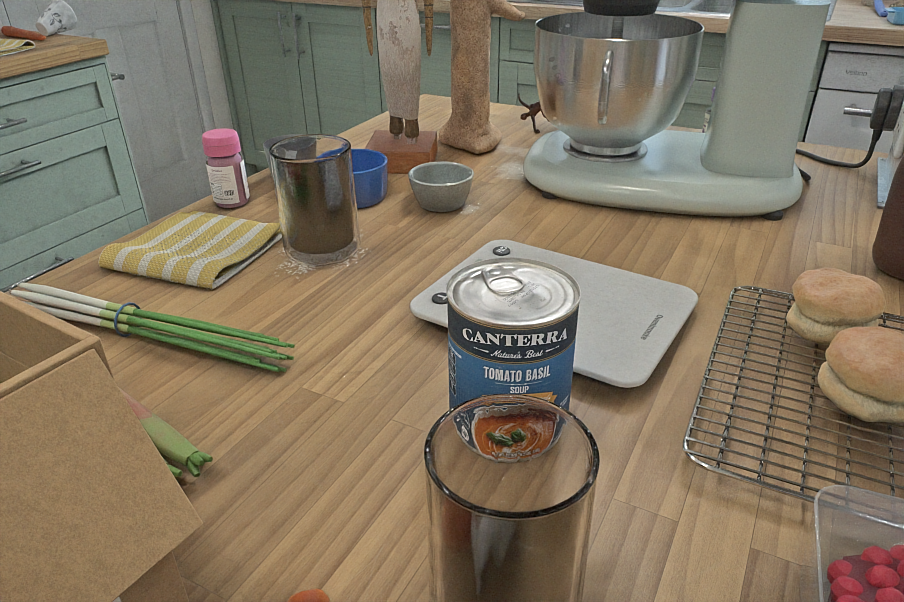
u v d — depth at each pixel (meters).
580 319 0.591
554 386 0.447
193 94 2.888
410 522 0.428
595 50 0.762
